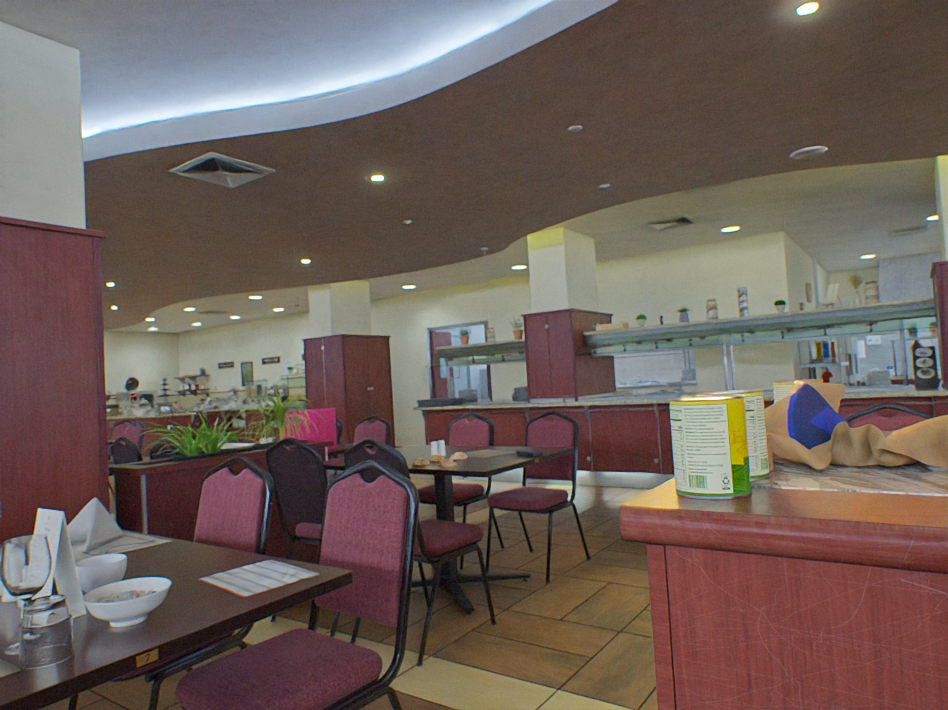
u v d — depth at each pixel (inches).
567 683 94.28
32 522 100.12
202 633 44.53
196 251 240.98
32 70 107.01
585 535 181.08
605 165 168.85
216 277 295.88
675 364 520.32
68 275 106.93
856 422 122.20
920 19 104.71
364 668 63.17
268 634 120.18
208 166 152.65
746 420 28.40
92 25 106.36
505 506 146.29
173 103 136.10
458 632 115.89
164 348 597.74
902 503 22.64
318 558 77.49
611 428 252.05
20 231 101.58
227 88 130.84
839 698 21.19
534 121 137.25
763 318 230.38
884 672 20.46
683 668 24.19
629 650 104.27
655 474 244.92
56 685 36.98
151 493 115.29
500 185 180.96
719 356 319.26
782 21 102.90
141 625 45.78
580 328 270.23
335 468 136.43
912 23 105.83
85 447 107.22
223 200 180.11
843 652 21.12
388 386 370.86
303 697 57.41
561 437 159.40
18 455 99.20
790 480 27.96
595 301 291.58
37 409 101.78
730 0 96.17
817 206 258.52
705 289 323.19
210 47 115.12
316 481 120.66
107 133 143.23
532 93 123.71
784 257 301.93
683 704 24.20
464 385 515.80
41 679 37.68
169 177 158.92
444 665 102.66
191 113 141.38
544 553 164.75
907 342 428.99
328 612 130.21
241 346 550.87
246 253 249.28
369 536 71.98
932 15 103.69
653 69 116.73
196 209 187.24
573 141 150.26
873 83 128.02
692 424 25.63
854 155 172.41
